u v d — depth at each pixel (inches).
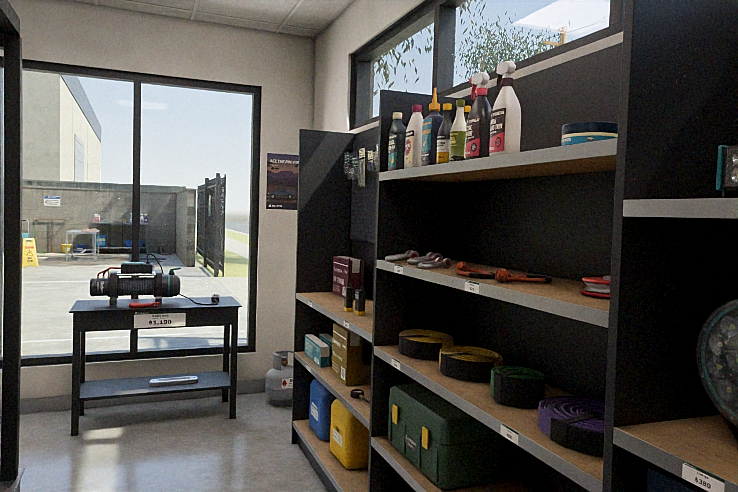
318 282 138.76
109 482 117.29
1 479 69.35
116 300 149.36
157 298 152.38
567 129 51.83
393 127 87.51
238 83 170.61
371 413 91.88
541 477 74.51
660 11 45.13
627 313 45.42
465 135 70.75
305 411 139.12
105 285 148.57
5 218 68.17
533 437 55.46
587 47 69.58
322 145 137.53
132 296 164.55
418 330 92.02
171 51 163.61
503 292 59.11
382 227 90.85
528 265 77.38
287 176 177.07
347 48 150.33
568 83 70.75
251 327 177.13
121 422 149.50
